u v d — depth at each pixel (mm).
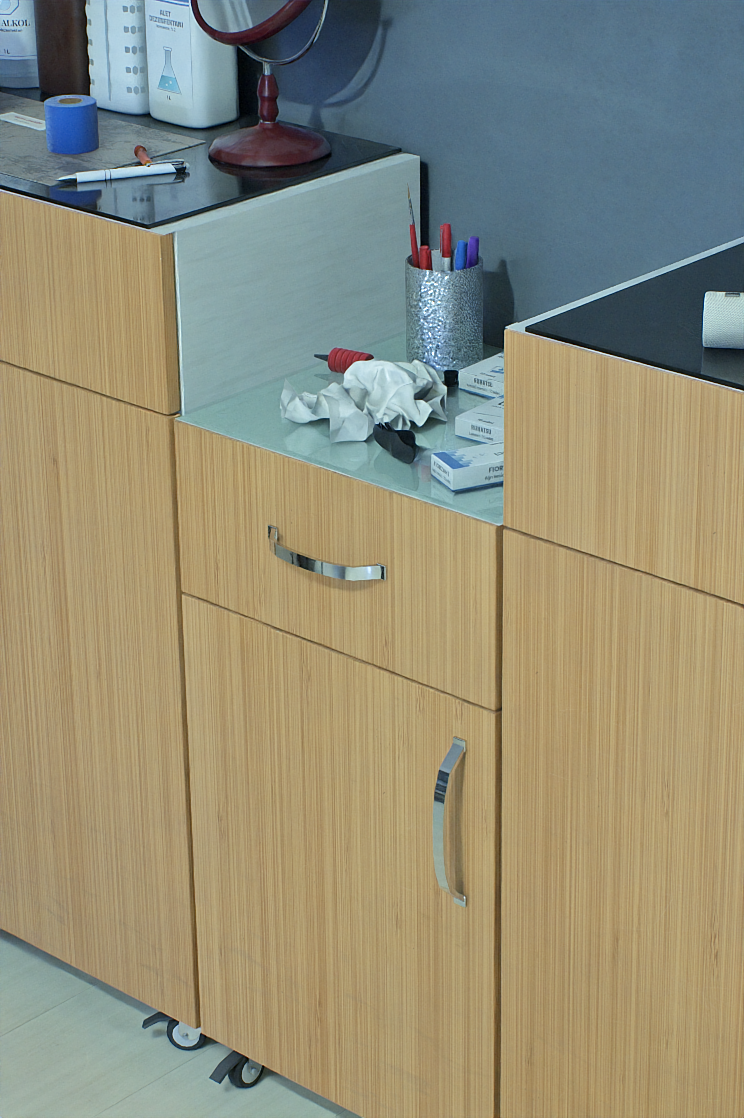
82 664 2955
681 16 2660
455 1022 2718
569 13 2750
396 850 2700
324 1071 2883
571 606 2442
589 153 2787
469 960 2676
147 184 2805
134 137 2967
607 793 2482
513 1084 2688
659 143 2724
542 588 2460
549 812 2540
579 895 2546
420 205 2965
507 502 2457
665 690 2397
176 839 2936
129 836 2991
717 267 2528
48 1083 3040
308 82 3023
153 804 2945
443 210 2945
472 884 2640
